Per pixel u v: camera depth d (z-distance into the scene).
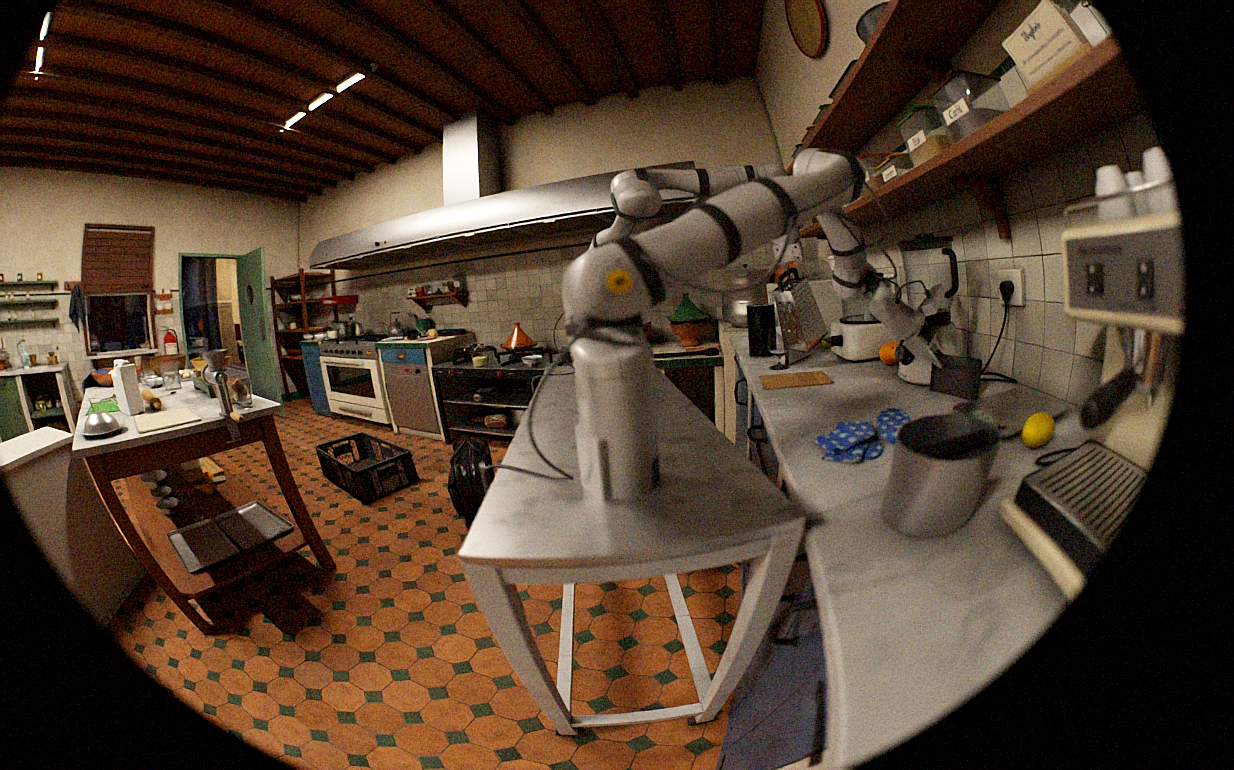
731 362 1.854
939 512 0.173
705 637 0.631
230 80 1.358
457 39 1.762
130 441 0.419
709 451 0.474
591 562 0.270
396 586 0.917
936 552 0.148
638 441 0.380
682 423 0.604
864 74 0.579
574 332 0.419
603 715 0.291
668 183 0.753
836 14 0.805
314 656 0.412
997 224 0.421
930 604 0.092
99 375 0.740
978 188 0.425
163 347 2.184
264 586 0.676
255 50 1.242
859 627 0.112
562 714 0.263
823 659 0.129
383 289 3.507
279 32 1.137
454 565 1.108
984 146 0.286
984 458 0.156
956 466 0.172
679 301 2.576
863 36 0.492
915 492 0.203
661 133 2.579
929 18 0.302
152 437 0.500
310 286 3.996
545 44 1.856
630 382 0.380
